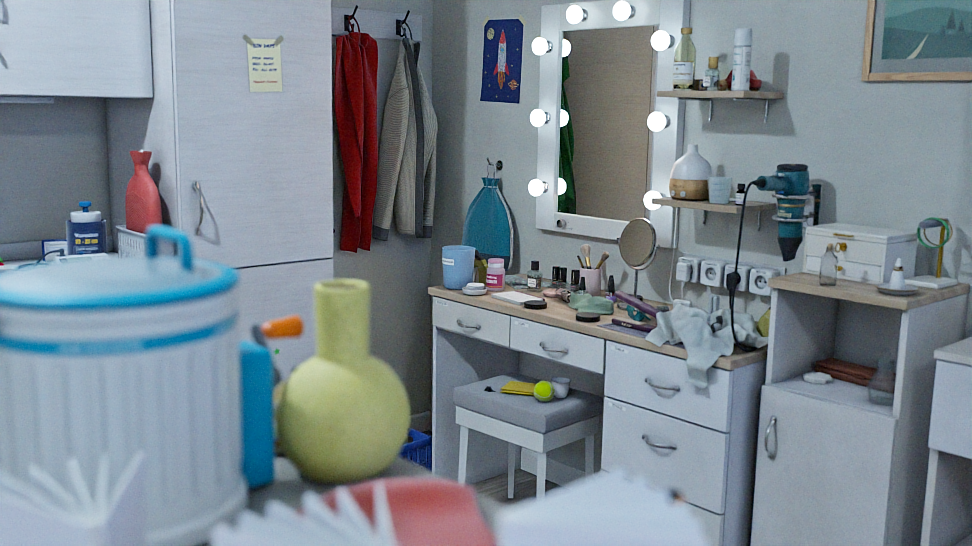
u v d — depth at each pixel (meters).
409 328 3.960
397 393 1.182
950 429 2.065
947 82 2.367
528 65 3.445
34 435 0.927
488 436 3.540
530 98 3.454
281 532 0.707
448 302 3.200
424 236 3.794
